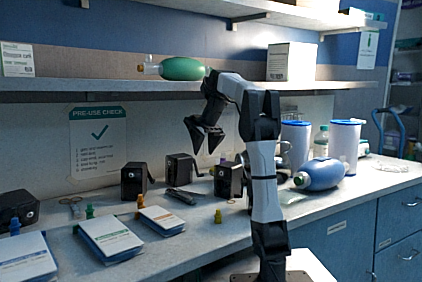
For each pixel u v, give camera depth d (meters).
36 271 0.736
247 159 1.346
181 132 1.487
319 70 2.050
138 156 1.375
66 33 1.156
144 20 1.314
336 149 1.542
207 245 0.888
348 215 1.315
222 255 0.896
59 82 0.905
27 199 0.987
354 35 2.213
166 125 1.434
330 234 1.255
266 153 0.838
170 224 0.943
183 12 1.414
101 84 0.971
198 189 1.303
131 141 1.346
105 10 1.222
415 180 1.581
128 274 0.764
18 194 1.002
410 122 4.134
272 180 0.838
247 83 0.905
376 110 2.211
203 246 0.883
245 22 1.631
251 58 1.691
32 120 1.127
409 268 1.717
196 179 1.424
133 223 1.006
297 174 1.294
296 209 1.143
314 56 1.706
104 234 0.883
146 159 1.399
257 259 0.960
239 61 1.645
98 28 1.215
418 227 1.724
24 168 1.135
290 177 1.490
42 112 1.140
